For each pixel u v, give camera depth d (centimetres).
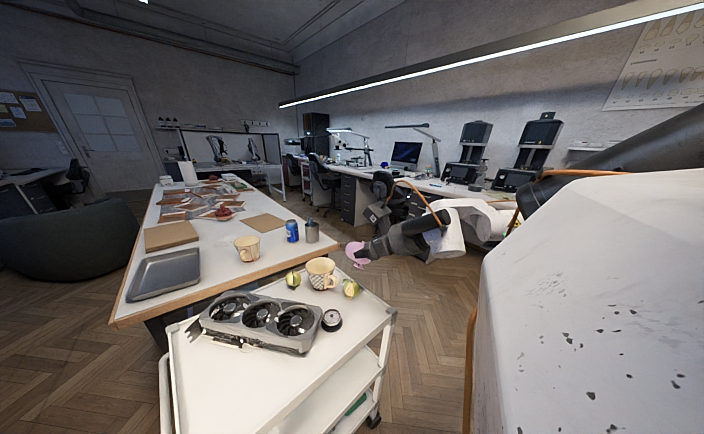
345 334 58.3
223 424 39.2
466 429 12.5
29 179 266.1
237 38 426.1
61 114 333.6
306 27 374.8
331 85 427.2
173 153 433.5
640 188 7.5
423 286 206.4
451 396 117.4
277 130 553.0
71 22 310.2
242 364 49.7
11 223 156.4
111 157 384.3
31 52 299.0
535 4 184.6
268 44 451.7
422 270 232.1
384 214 50.9
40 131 326.2
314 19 350.5
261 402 42.7
